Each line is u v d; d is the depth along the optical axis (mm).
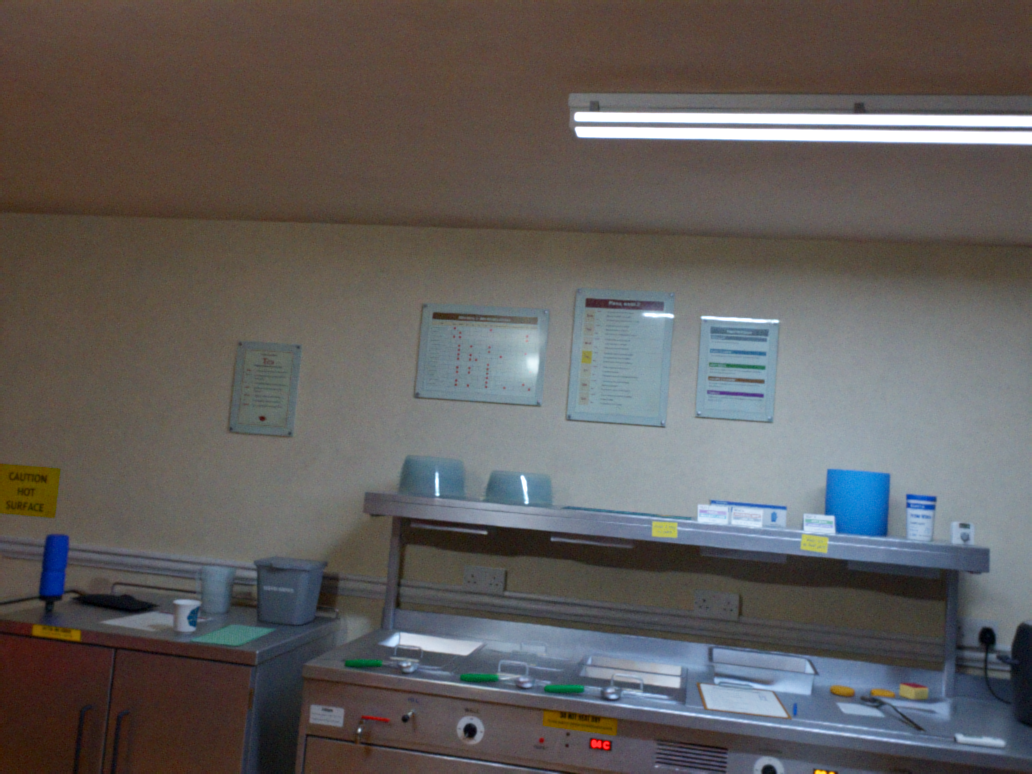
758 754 2515
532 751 2625
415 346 3542
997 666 3065
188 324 3724
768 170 2610
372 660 2748
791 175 2637
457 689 2660
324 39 2003
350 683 2739
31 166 3185
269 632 3049
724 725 2518
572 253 3464
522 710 2640
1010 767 2382
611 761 2583
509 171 2810
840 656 3164
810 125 2070
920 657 3110
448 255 3552
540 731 2626
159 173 3142
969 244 3200
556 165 2718
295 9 1875
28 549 3738
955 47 1809
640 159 2606
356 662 2750
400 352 3551
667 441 3337
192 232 3759
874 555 2827
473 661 2940
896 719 2662
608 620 3304
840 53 1873
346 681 2721
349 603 3496
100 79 2338
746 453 3282
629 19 1803
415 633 3352
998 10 1659
